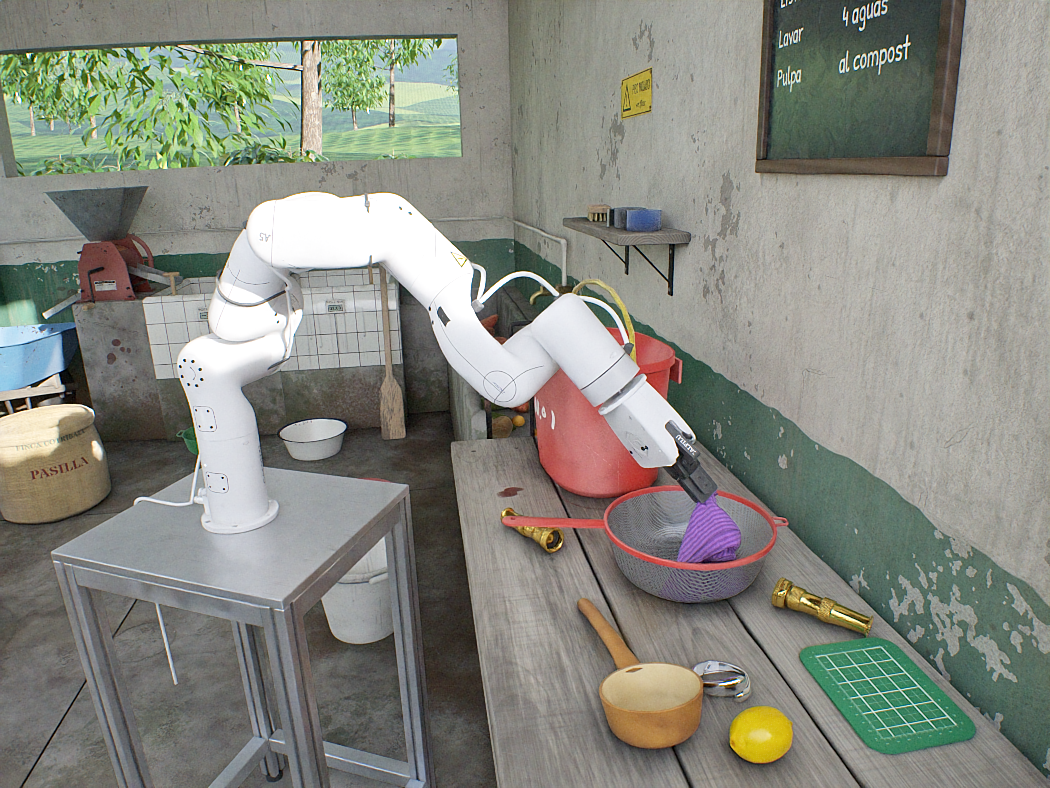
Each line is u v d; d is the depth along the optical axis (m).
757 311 1.290
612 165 2.167
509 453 1.521
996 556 0.754
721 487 1.333
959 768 0.684
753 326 1.310
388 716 1.853
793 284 1.155
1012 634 0.735
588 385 0.879
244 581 0.999
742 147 1.298
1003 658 0.749
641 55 1.818
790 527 1.219
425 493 3.161
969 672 0.802
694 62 1.483
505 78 4.228
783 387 1.214
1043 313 0.674
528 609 0.978
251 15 3.928
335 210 0.848
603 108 2.219
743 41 1.256
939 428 0.835
